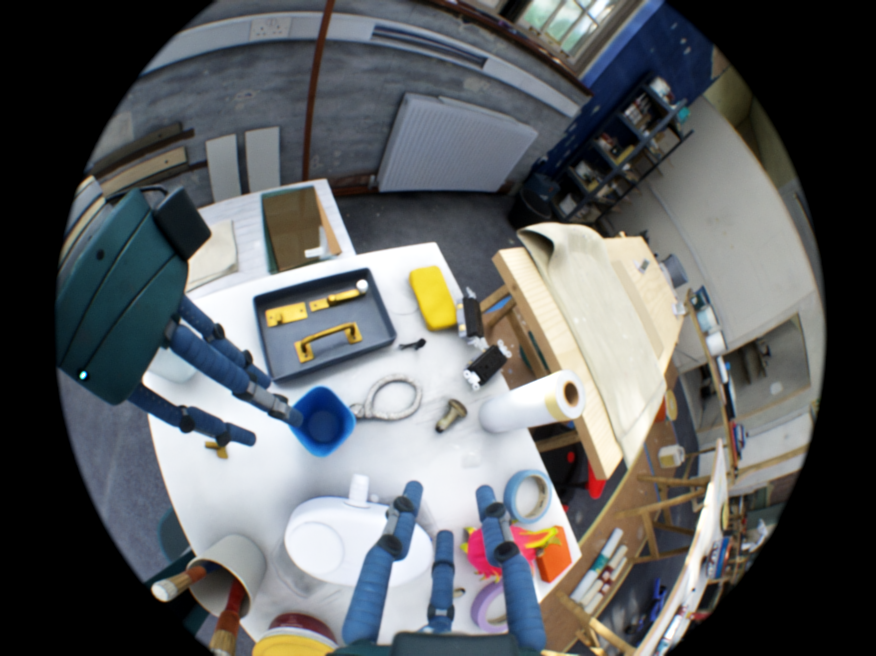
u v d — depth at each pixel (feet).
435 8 1.868
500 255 1.996
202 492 0.701
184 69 1.007
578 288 2.262
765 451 4.024
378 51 2.332
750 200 4.086
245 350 0.650
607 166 7.481
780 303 3.850
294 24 1.368
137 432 1.778
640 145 4.579
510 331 5.091
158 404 0.331
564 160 6.596
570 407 0.933
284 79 2.087
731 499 9.721
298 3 1.171
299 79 2.210
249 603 0.431
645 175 6.412
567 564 1.133
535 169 6.594
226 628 0.236
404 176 4.606
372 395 1.198
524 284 1.958
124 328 0.175
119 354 0.171
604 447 1.678
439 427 1.250
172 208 0.245
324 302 1.294
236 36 1.080
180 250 0.289
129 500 1.266
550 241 2.356
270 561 0.710
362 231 4.615
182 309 0.419
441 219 5.589
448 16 2.058
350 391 1.200
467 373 1.477
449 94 3.508
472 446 1.332
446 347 1.508
